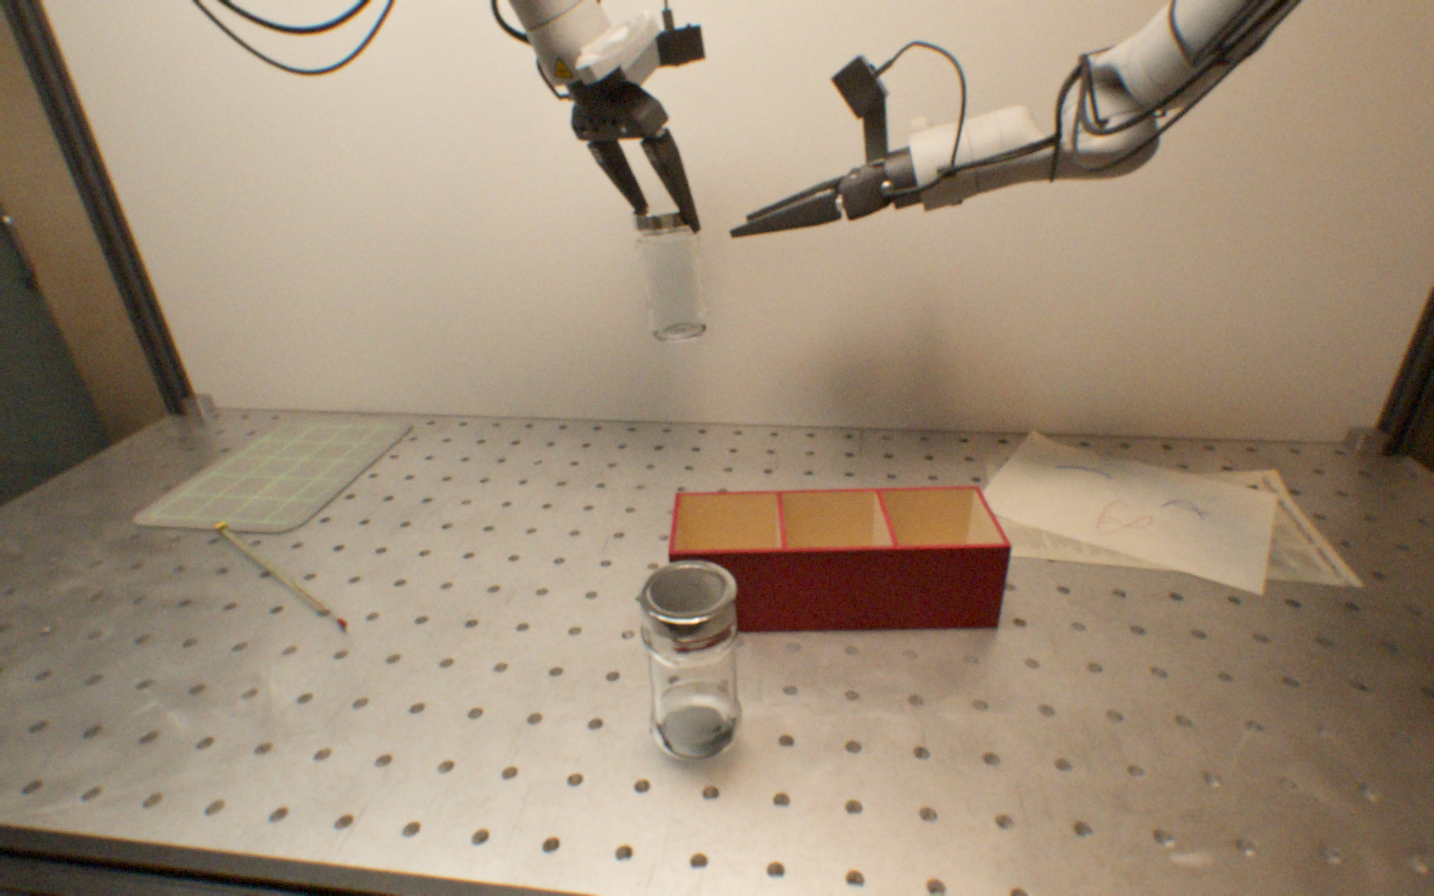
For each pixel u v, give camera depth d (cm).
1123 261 91.6
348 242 104.3
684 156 92.9
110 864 47.6
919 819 52.6
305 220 103.6
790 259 97.0
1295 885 47.7
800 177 92.2
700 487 93.7
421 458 102.9
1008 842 50.9
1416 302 89.2
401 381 113.4
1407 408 92.1
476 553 82.7
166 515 91.4
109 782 57.6
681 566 55.8
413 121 95.5
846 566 66.4
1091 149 65.7
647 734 59.9
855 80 68.7
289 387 116.7
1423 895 46.9
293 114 97.1
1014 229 91.6
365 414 116.5
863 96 69.2
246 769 58.2
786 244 96.2
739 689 63.9
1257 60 80.4
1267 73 80.9
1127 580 75.0
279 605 75.8
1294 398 96.4
